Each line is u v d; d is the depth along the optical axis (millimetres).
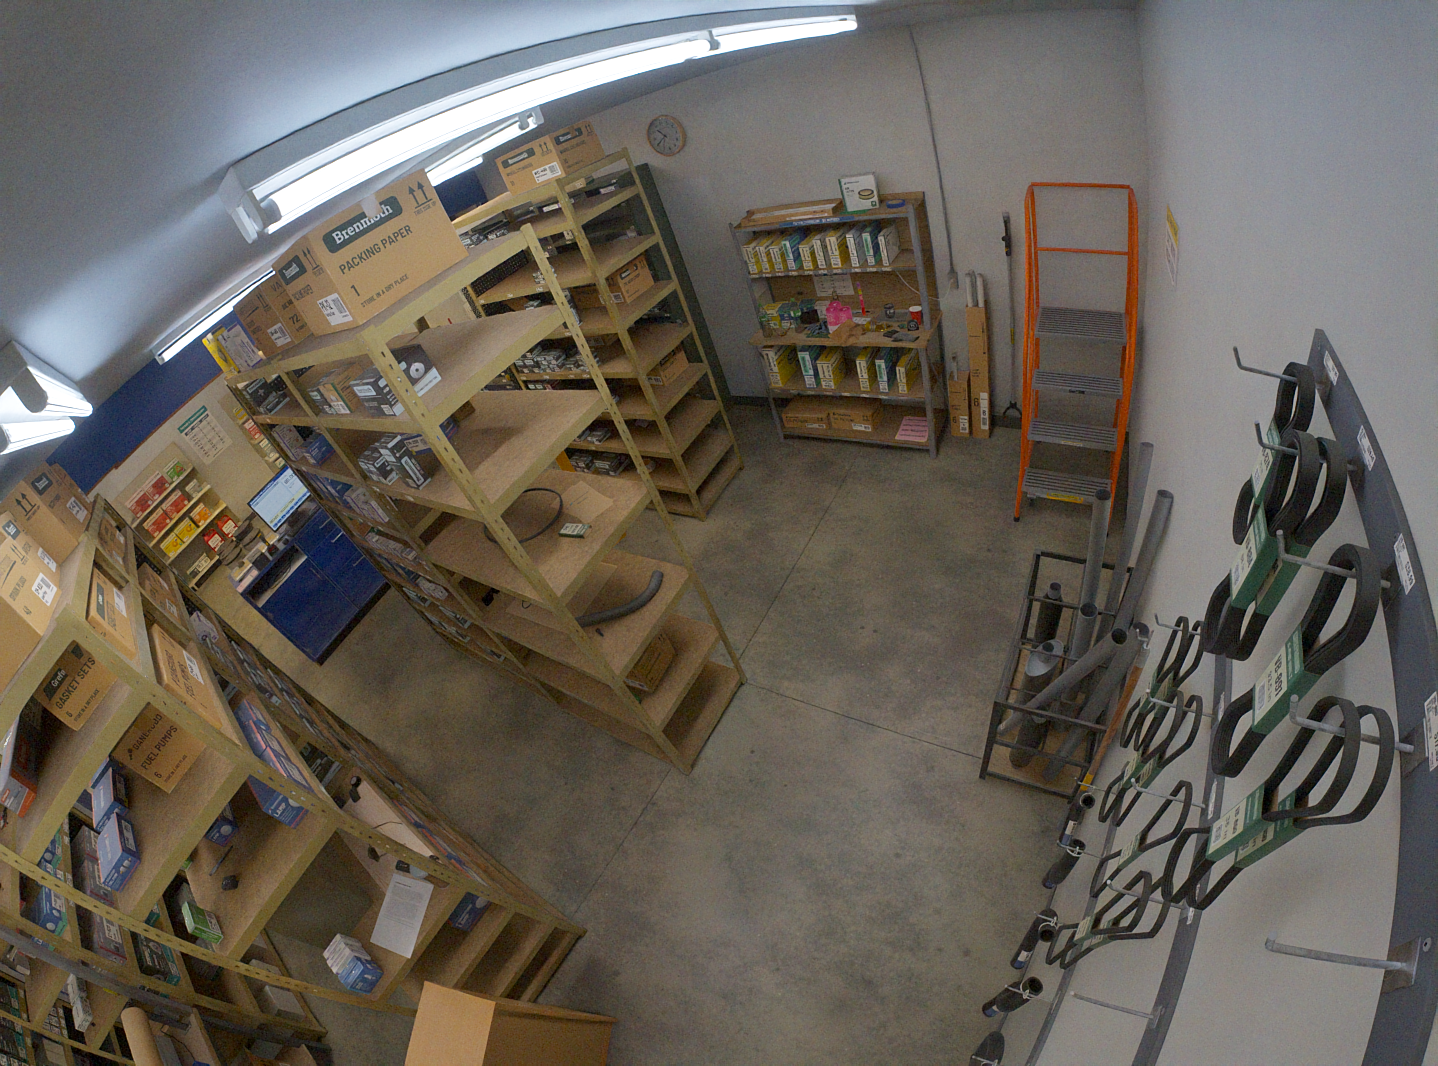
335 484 2666
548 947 2217
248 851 1280
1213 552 939
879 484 3774
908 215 2803
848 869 2180
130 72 177
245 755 1103
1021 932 1737
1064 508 3090
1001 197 2666
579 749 3065
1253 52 464
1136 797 916
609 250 3237
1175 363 1596
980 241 2930
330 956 1486
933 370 3425
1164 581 1421
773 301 4040
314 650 4294
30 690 683
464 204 4503
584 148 2699
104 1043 1620
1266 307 659
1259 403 714
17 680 658
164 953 1647
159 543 6582
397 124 720
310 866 1573
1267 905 344
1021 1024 1207
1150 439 2139
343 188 711
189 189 484
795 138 3045
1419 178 173
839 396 4182
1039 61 1998
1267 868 378
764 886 2243
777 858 2317
